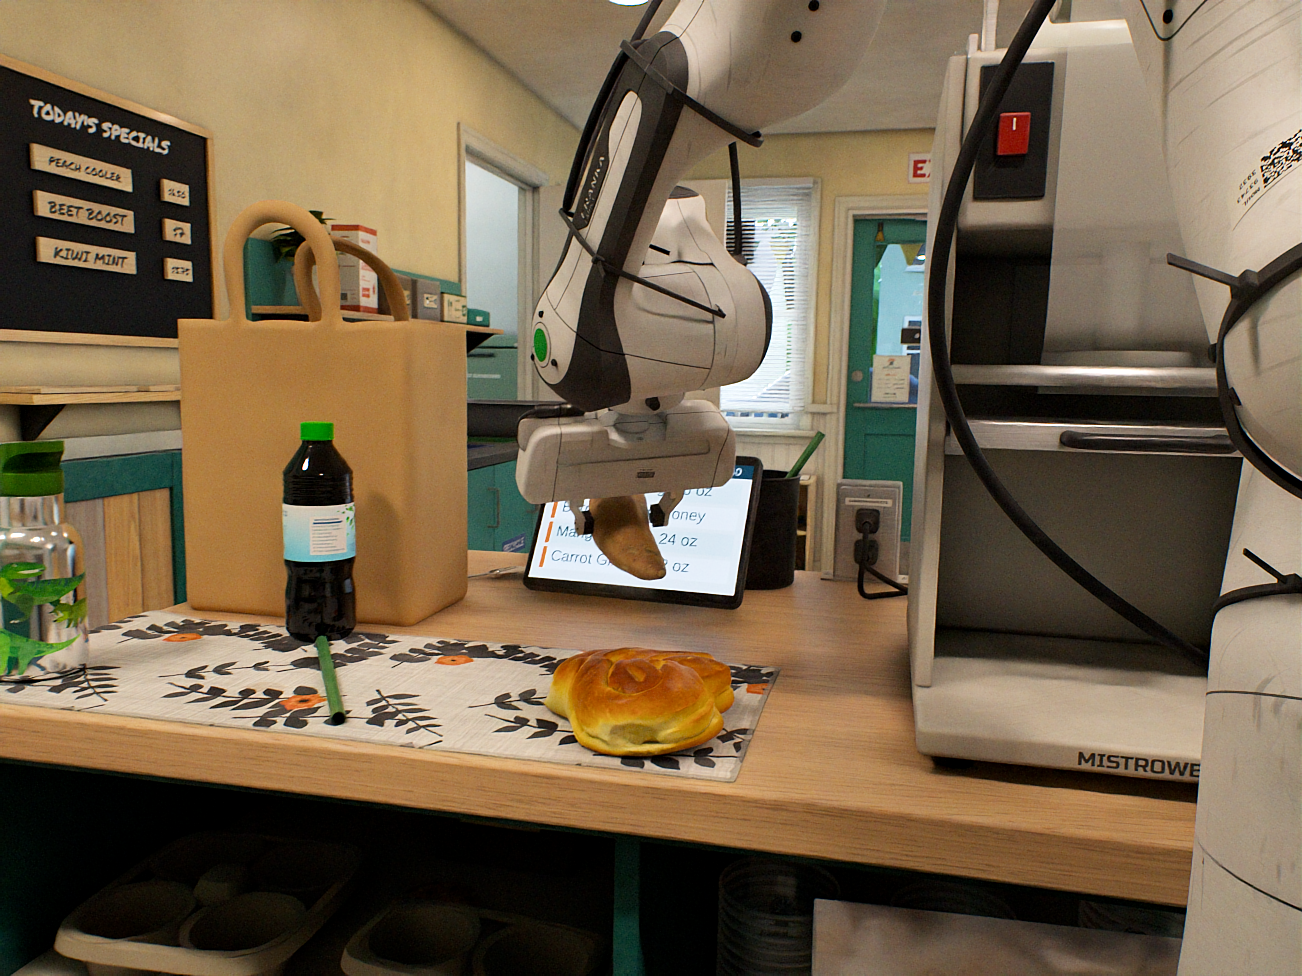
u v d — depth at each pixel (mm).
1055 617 865
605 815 641
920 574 717
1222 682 366
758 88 576
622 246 631
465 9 3660
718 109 581
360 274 3015
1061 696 709
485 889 1020
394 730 709
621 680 680
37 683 799
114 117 2211
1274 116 302
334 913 950
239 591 1031
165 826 1049
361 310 3030
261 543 1015
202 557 1036
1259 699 346
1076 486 849
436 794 668
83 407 2173
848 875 1282
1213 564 831
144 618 988
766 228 5465
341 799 720
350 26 3145
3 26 1947
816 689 822
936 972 534
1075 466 847
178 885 922
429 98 3689
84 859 944
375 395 972
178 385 2371
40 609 794
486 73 4183
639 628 1005
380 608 996
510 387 5871
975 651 821
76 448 2131
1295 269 264
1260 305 273
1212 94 328
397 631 977
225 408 1009
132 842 1004
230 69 2596
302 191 2929
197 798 1096
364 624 1002
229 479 1016
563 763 656
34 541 788
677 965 827
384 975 799
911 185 5328
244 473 1011
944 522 877
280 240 2765
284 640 933
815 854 612
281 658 876
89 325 2166
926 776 648
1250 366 279
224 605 1036
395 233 3482
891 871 633
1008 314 845
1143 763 614
